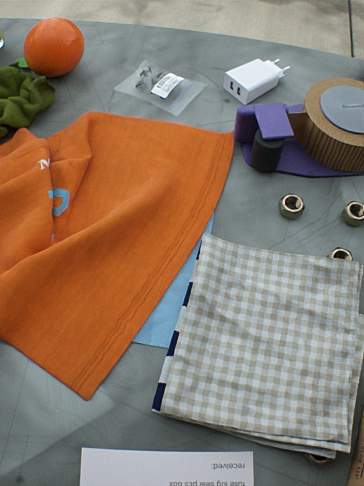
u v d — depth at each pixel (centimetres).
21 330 40.3
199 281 40.8
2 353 39.6
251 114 46.3
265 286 41.9
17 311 40.0
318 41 197.5
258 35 199.0
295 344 39.1
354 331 39.6
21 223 44.3
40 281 41.1
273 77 53.7
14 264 42.1
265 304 41.0
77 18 208.5
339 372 37.7
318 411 35.7
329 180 48.7
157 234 45.1
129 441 35.9
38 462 34.9
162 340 40.2
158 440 36.0
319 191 48.0
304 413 35.6
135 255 44.1
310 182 48.6
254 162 47.7
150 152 50.4
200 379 37.5
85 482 34.1
